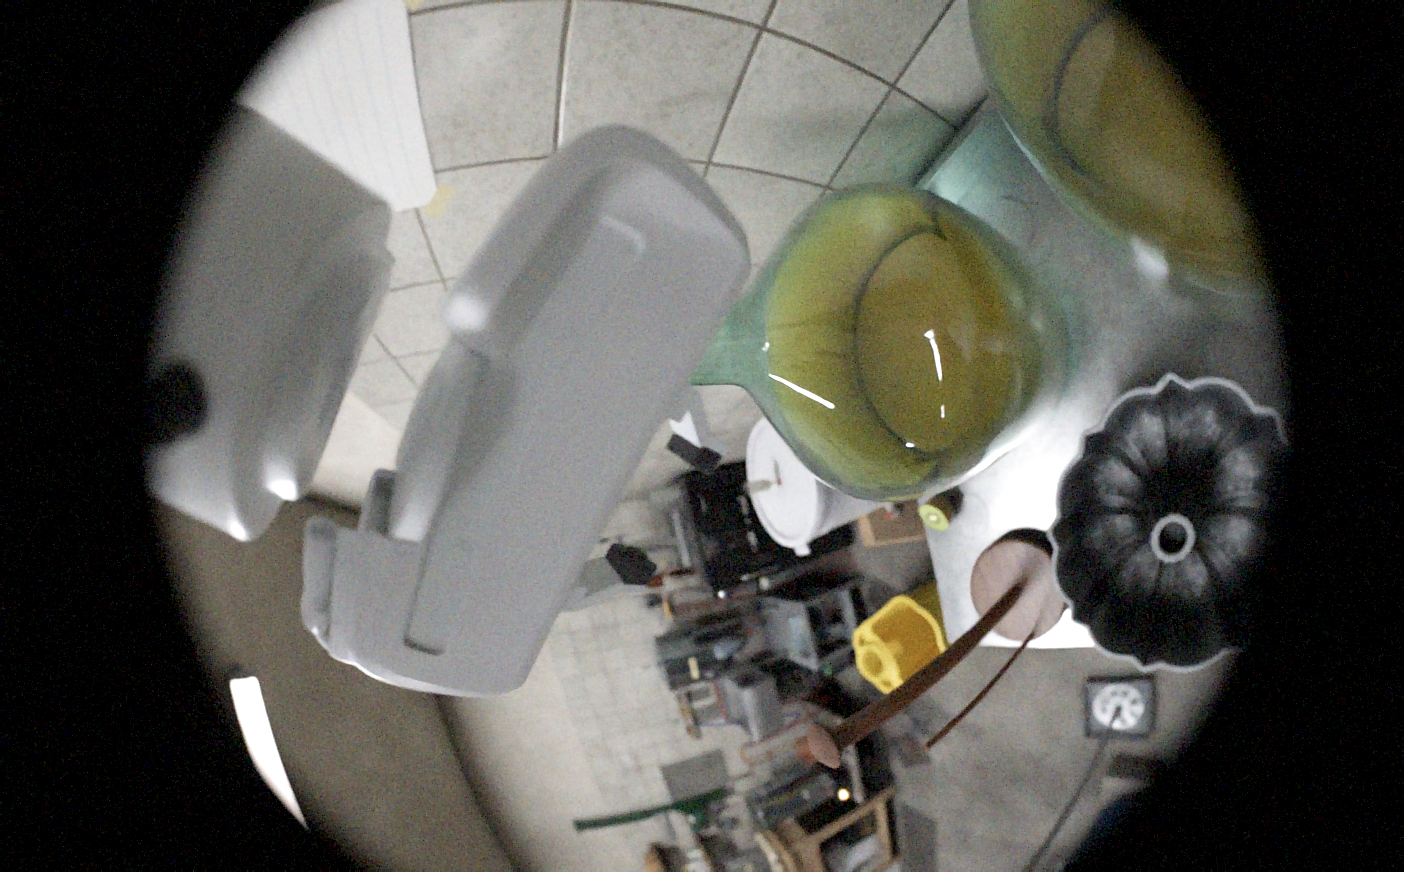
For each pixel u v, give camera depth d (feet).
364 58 0.268
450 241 0.938
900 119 0.868
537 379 0.270
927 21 0.492
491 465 0.262
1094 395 0.785
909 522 3.205
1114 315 0.666
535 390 0.272
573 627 5.954
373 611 0.190
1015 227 0.964
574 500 0.320
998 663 3.095
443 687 0.252
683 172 0.263
